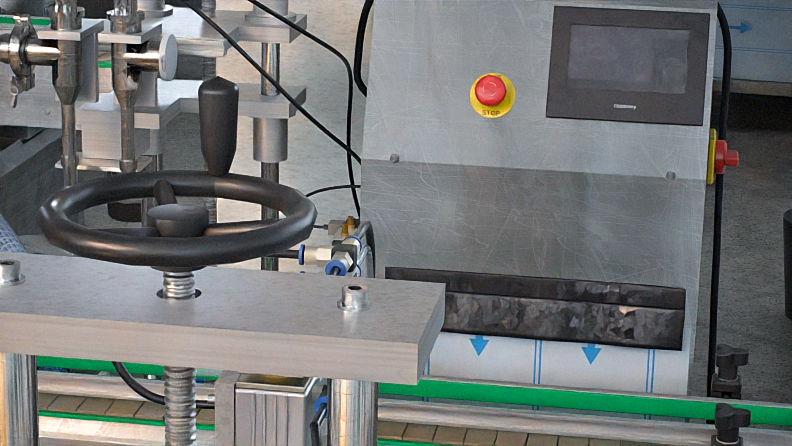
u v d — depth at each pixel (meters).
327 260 1.233
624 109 2.488
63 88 2.368
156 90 2.407
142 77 2.398
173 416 0.939
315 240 3.014
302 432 1.164
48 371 2.453
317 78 2.941
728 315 5.265
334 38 2.917
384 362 0.872
